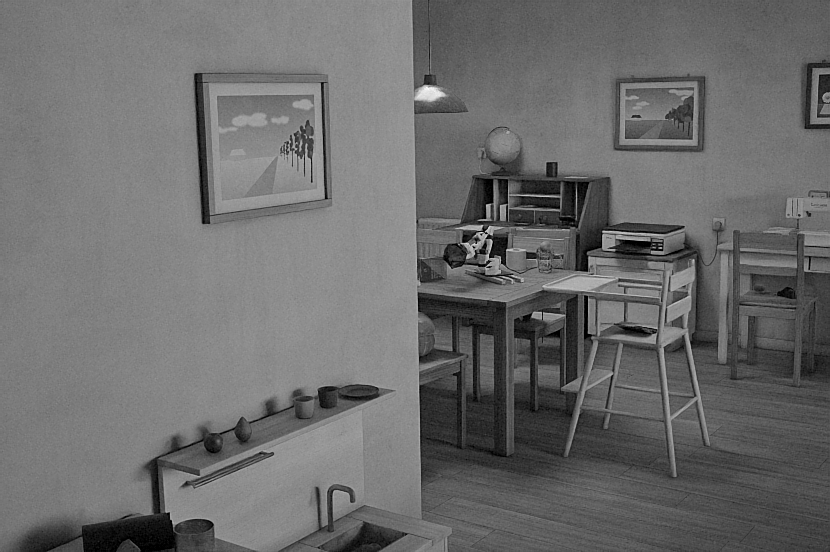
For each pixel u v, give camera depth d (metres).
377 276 2.941
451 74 7.819
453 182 7.955
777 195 6.561
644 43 6.913
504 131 7.407
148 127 2.223
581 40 7.170
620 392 5.817
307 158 2.634
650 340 4.593
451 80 7.827
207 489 2.416
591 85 7.178
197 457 2.303
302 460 2.690
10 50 1.940
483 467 4.682
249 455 2.349
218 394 2.462
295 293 2.658
